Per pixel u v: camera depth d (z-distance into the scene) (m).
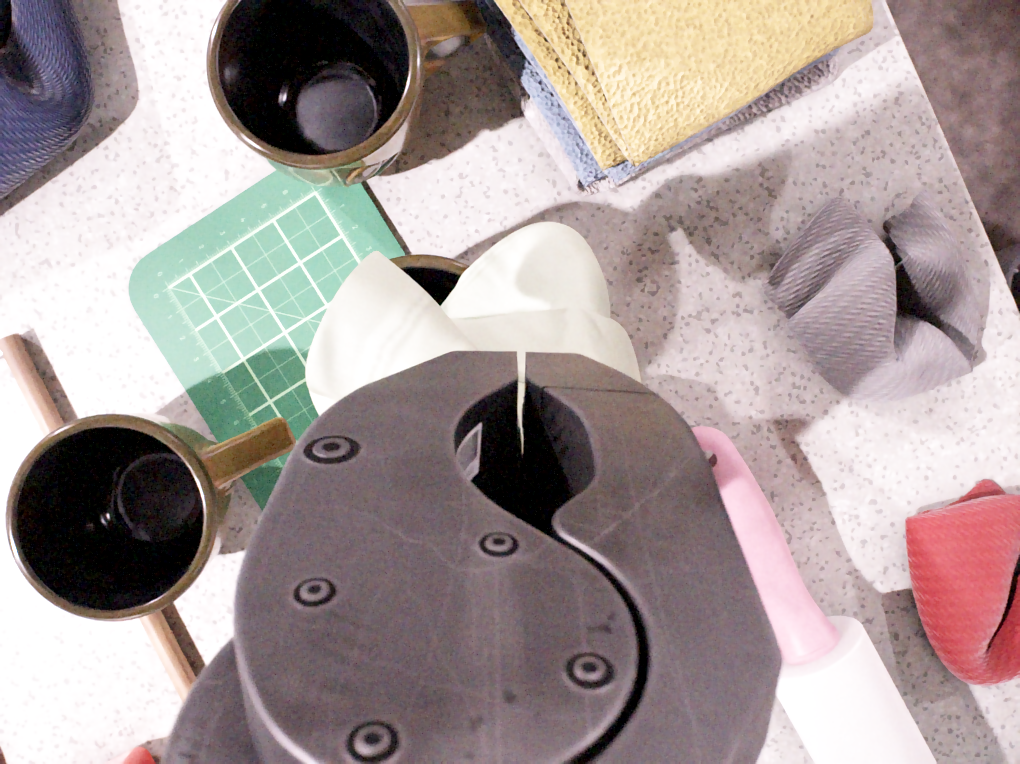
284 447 0.409
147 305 0.443
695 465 0.127
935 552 0.424
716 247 0.438
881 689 0.402
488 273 0.358
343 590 0.101
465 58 0.436
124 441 0.430
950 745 0.448
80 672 0.457
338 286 0.440
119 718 0.458
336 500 0.118
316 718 0.084
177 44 0.439
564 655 0.092
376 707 0.086
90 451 0.414
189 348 0.444
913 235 0.422
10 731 0.459
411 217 0.441
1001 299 0.436
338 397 0.222
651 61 0.376
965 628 0.424
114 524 0.436
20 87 0.402
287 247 0.440
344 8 0.392
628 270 0.440
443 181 0.440
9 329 0.448
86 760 0.459
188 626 0.454
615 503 0.118
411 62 0.361
